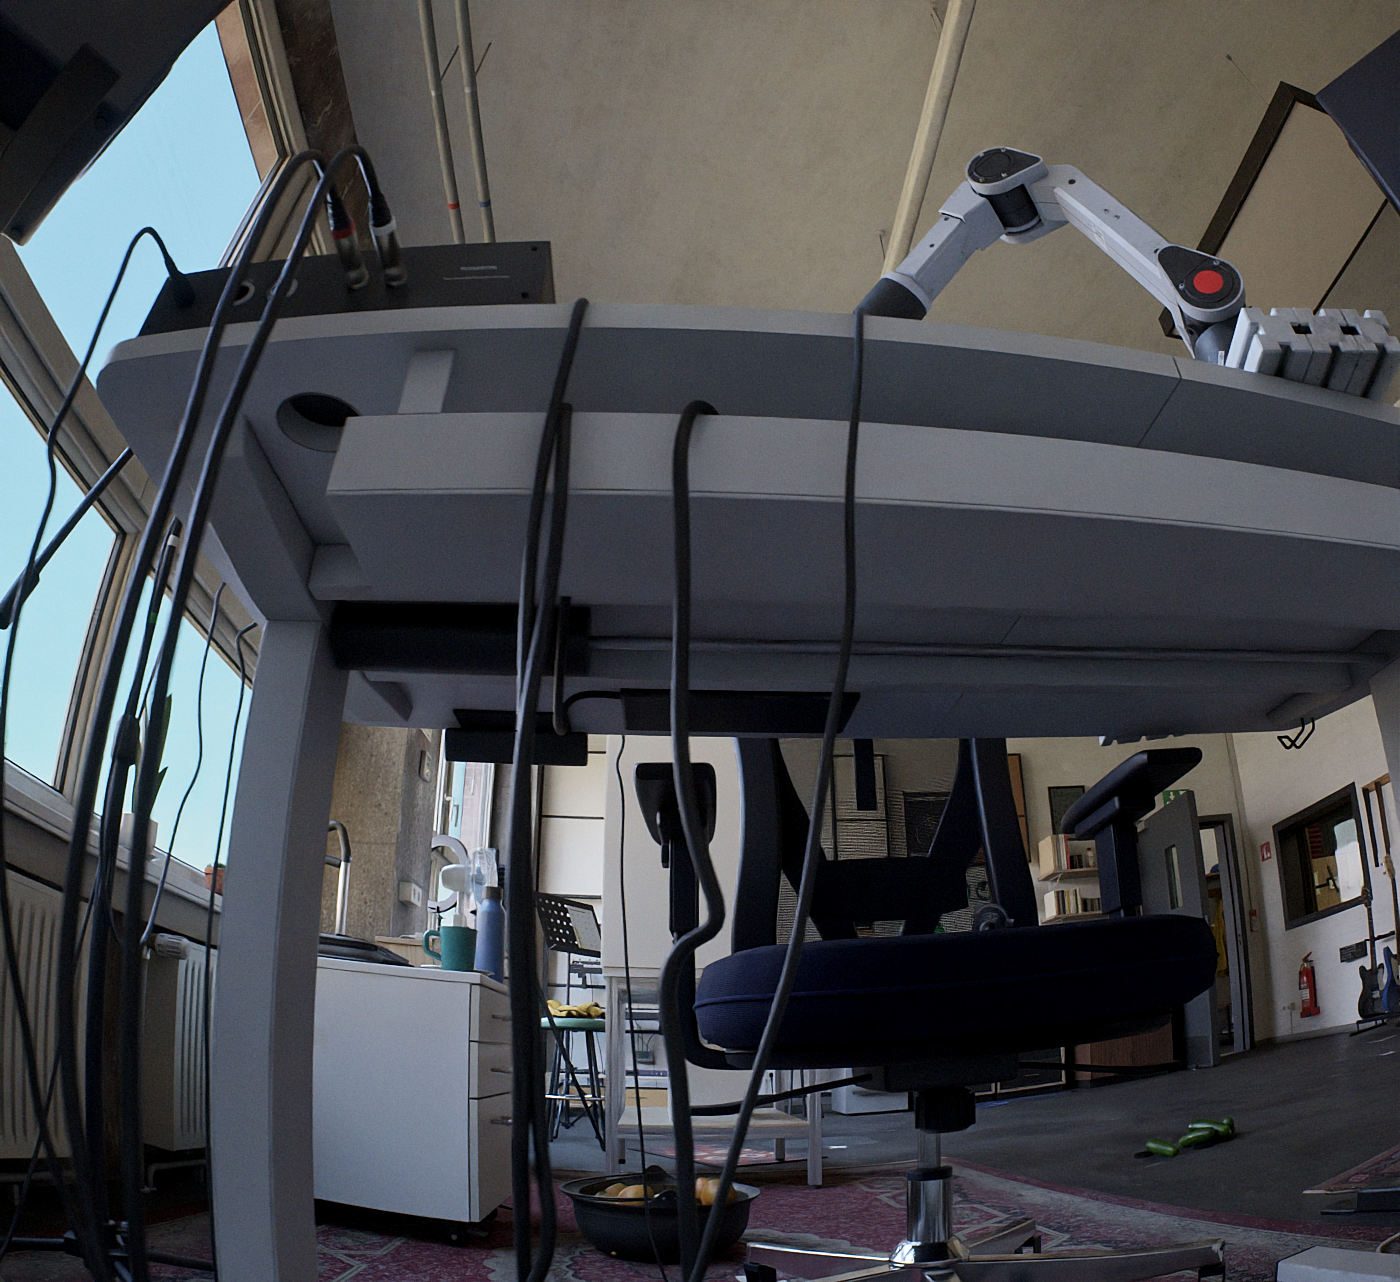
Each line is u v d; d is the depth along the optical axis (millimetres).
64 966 187
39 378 1315
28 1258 684
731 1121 2601
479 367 472
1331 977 5510
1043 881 6742
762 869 1296
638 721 849
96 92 446
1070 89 2589
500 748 952
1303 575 486
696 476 430
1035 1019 708
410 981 1673
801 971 726
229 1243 441
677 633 372
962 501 435
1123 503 444
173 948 1547
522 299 461
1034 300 3576
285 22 1988
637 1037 6059
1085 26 2335
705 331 454
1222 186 2873
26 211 536
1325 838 7054
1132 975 706
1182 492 452
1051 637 781
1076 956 714
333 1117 1526
